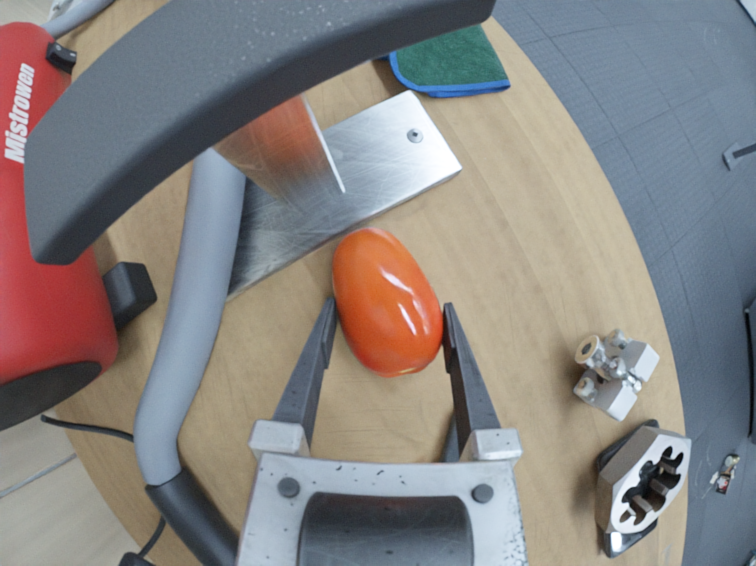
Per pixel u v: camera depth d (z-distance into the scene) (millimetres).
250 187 195
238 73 54
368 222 206
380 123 195
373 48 64
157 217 208
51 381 108
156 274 207
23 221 89
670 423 201
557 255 204
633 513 161
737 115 1089
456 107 206
